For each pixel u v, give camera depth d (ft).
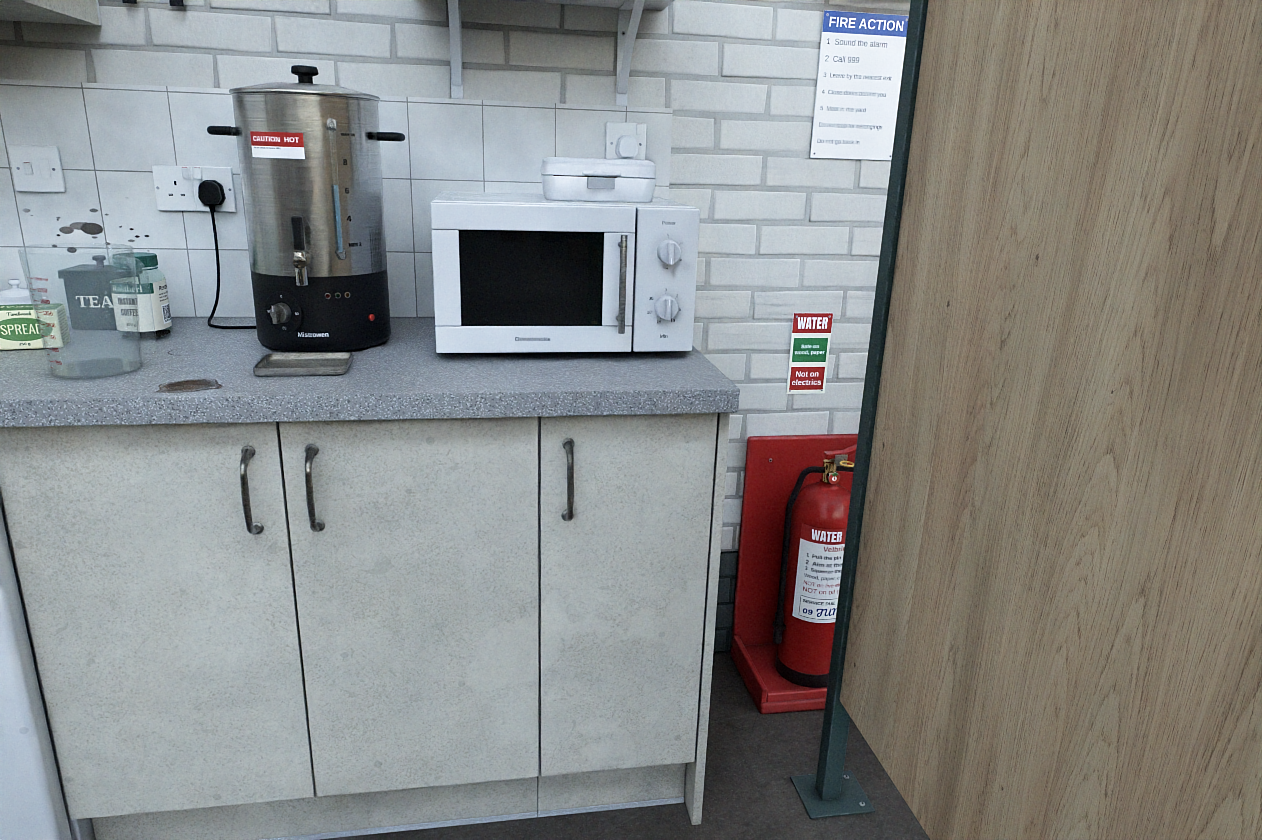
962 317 3.971
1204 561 2.659
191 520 4.314
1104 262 3.058
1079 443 3.207
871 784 5.909
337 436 4.309
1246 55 2.476
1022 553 3.564
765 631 7.296
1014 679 3.637
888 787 5.886
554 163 4.946
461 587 4.688
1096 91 3.079
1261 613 2.467
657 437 4.611
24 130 5.279
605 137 5.885
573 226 4.720
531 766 5.136
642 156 5.935
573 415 4.353
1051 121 3.325
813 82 6.046
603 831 5.420
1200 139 2.640
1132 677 2.968
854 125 6.165
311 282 4.725
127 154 5.417
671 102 5.919
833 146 6.187
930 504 4.294
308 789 4.919
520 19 5.586
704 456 4.695
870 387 4.861
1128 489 2.968
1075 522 3.239
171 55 5.313
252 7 5.305
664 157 5.995
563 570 4.763
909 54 4.341
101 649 4.444
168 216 5.568
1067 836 3.322
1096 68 3.077
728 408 4.488
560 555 4.731
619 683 5.060
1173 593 2.782
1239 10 2.495
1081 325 3.183
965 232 3.932
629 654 5.009
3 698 4.299
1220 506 2.597
